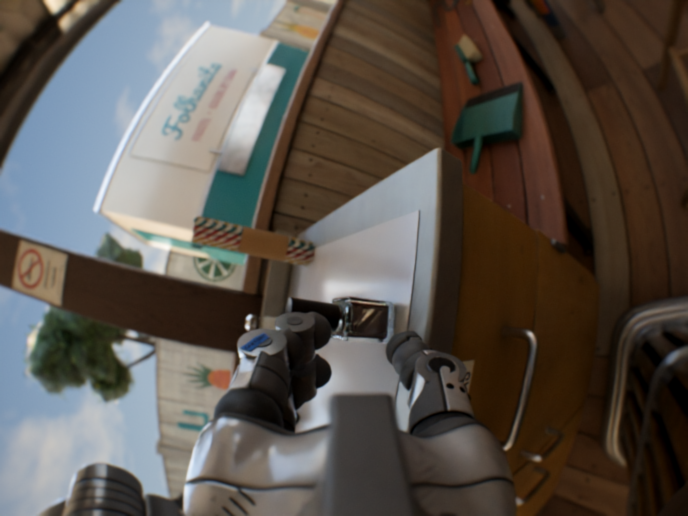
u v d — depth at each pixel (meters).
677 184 0.320
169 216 2.025
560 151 0.764
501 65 0.590
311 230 0.461
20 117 0.453
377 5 0.868
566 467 0.449
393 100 0.796
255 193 2.469
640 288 0.432
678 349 0.126
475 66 0.704
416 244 0.184
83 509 0.051
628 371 0.308
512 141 0.562
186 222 2.104
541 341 0.265
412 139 0.813
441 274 0.165
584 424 0.471
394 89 0.809
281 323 0.123
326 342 0.133
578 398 0.407
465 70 0.754
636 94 0.405
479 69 0.685
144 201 1.907
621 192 0.520
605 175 0.578
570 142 0.716
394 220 0.217
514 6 0.892
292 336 0.114
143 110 1.903
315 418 0.279
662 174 0.367
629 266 0.488
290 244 0.393
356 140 0.705
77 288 0.332
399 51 0.865
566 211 0.464
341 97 0.699
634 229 0.472
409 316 0.175
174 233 2.277
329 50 0.701
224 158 2.323
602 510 0.261
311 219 0.621
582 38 0.556
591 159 0.631
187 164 2.134
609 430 0.313
